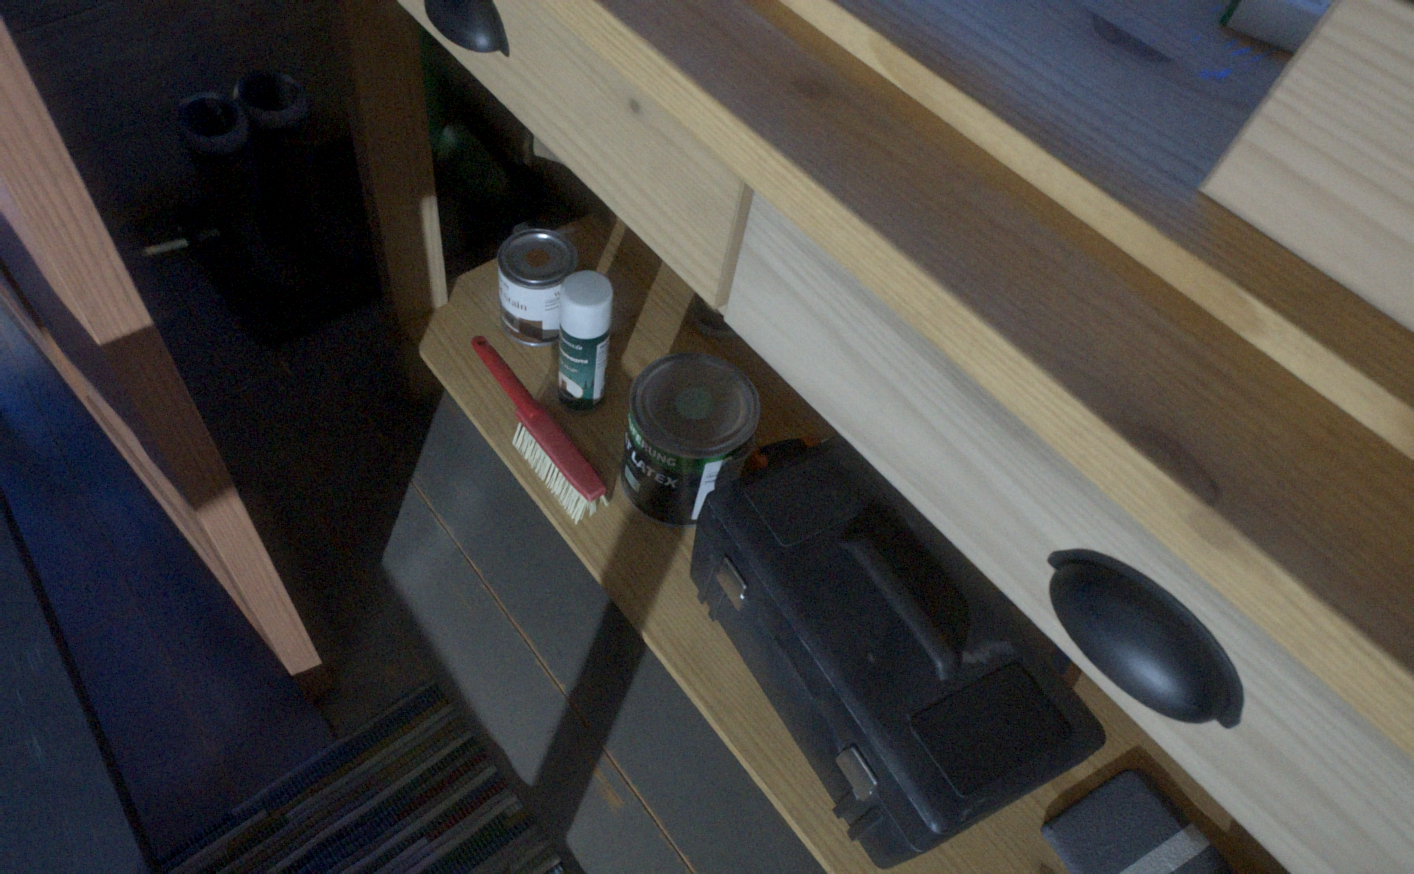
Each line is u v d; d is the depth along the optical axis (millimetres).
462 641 1302
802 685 945
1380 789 382
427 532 1391
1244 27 518
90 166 1596
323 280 1643
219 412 1501
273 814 1170
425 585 1346
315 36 1662
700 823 1179
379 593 1339
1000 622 932
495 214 1731
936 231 439
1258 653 399
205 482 819
